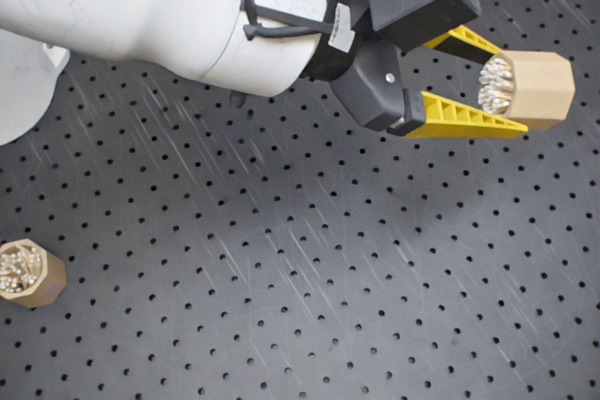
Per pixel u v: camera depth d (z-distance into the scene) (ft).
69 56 2.244
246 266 1.967
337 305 1.920
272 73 1.067
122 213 2.035
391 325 1.896
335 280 1.947
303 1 1.019
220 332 1.896
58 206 2.047
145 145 2.120
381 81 1.196
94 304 1.972
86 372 1.861
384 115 1.202
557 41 2.247
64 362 1.872
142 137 2.130
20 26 0.895
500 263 1.958
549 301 1.914
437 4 0.979
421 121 1.243
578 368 1.844
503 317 1.899
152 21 0.926
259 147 2.111
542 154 2.085
